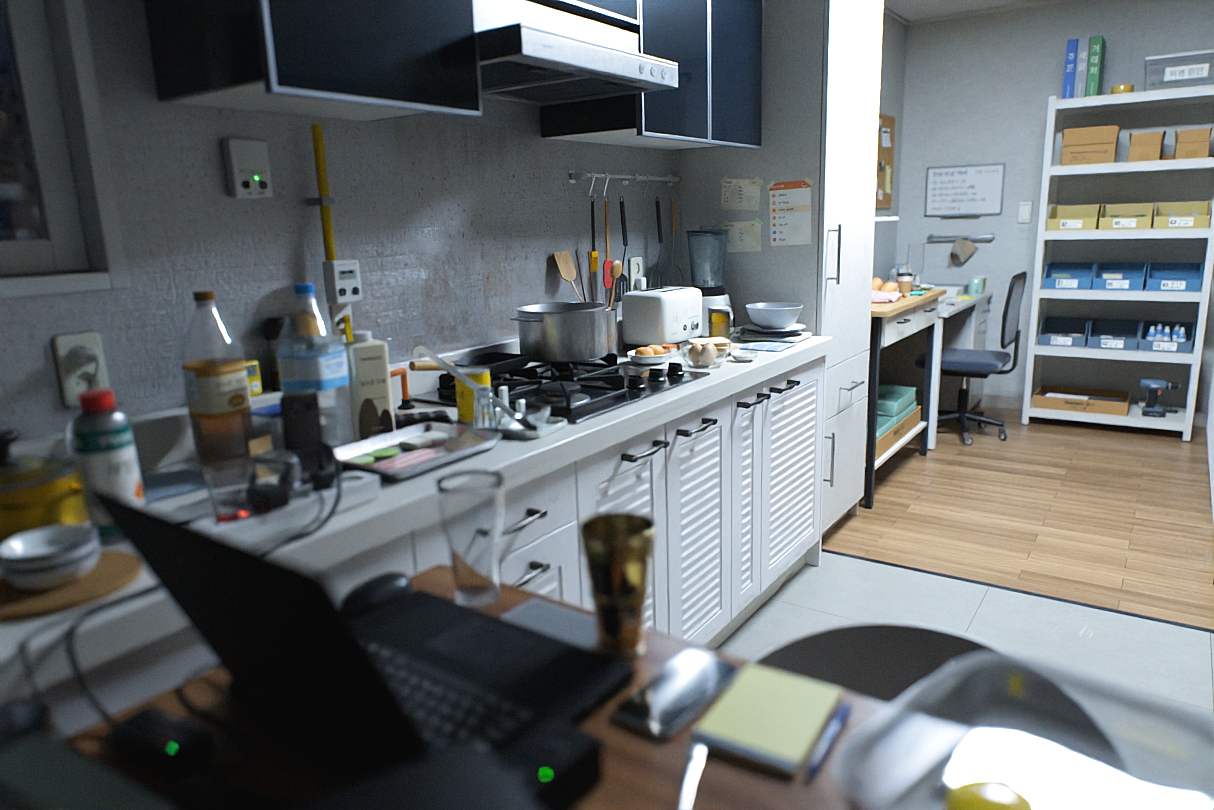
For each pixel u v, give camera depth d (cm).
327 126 174.8
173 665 99.3
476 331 218.5
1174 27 429.0
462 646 95.5
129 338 146.0
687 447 202.2
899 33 490.9
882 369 510.8
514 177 224.6
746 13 254.3
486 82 191.7
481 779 55.8
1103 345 444.9
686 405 195.1
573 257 249.9
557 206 241.1
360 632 99.6
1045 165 440.4
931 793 69.7
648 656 95.9
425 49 151.5
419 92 151.4
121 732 79.9
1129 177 453.2
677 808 71.1
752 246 286.6
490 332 223.0
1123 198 456.7
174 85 141.9
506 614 106.9
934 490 367.7
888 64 479.9
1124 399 465.8
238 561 62.8
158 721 81.3
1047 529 319.5
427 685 87.5
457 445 148.6
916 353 497.0
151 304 148.5
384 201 189.1
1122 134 451.1
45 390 135.9
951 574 283.1
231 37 130.2
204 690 91.8
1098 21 447.0
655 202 278.2
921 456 418.7
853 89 280.5
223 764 79.0
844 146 278.9
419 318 201.5
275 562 58.7
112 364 144.1
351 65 138.7
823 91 262.3
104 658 90.6
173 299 151.7
